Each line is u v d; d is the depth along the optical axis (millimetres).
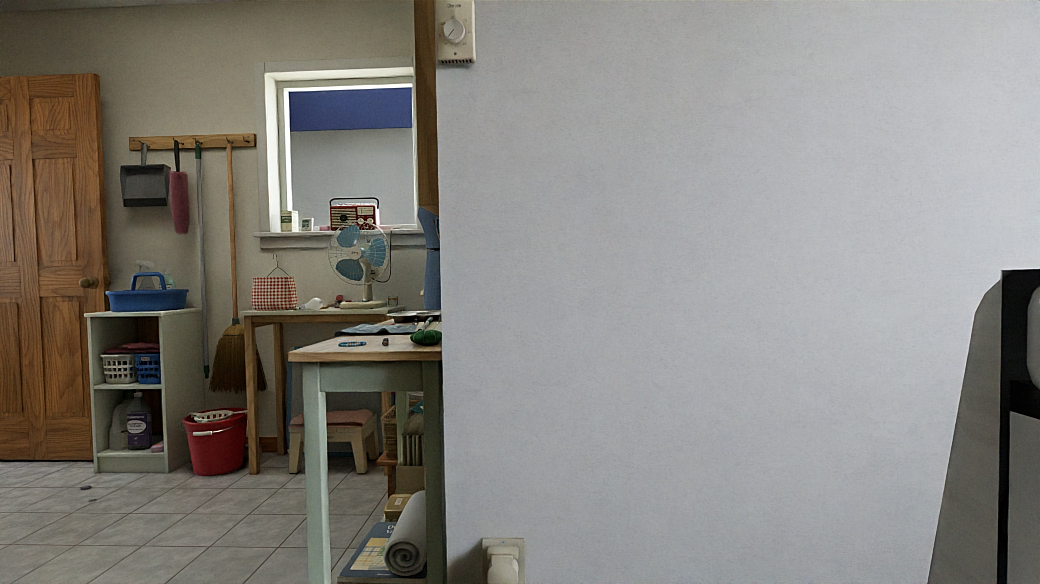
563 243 1067
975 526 152
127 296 2623
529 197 1067
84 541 1935
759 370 1055
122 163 2867
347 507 2178
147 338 2878
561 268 1069
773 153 1038
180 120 2841
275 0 2789
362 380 1167
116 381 2616
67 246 2735
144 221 2873
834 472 1055
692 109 1043
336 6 2772
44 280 2748
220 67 2818
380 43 2767
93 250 2728
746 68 1034
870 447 1049
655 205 1054
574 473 1083
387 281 2814
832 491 1057
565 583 1093
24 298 2758
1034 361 133
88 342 2586
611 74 1049
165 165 2786
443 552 1169
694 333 1059
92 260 2730
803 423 1055
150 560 1796
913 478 1047
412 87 2877
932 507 1047
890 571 1057
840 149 1031
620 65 1047
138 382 2657
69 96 2704
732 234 1048
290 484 2429
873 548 1057
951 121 1018
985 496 148
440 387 1165
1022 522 138
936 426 1041
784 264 1045
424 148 1255
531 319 1076
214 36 2814
